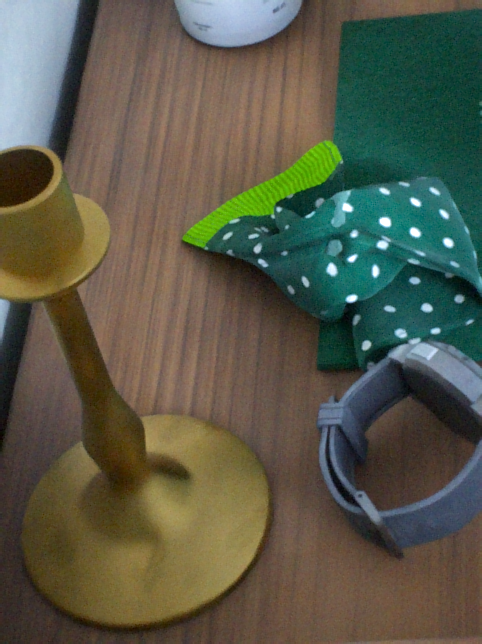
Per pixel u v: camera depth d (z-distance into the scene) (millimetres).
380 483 631
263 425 660
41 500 648
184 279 718
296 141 761
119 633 610
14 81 764
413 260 655
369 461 639
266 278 710
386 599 598
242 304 703
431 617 590
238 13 794
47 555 629
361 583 605
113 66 820
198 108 788
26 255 521
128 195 759
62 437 675
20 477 665
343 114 761
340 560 613
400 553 602
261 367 679
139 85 807
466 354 658
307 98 778
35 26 798
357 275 659
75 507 634
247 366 681
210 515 622
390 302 670
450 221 678
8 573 636
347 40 794
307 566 614
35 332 715
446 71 767
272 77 793
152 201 753
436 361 605
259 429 659
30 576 630
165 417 665
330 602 602
